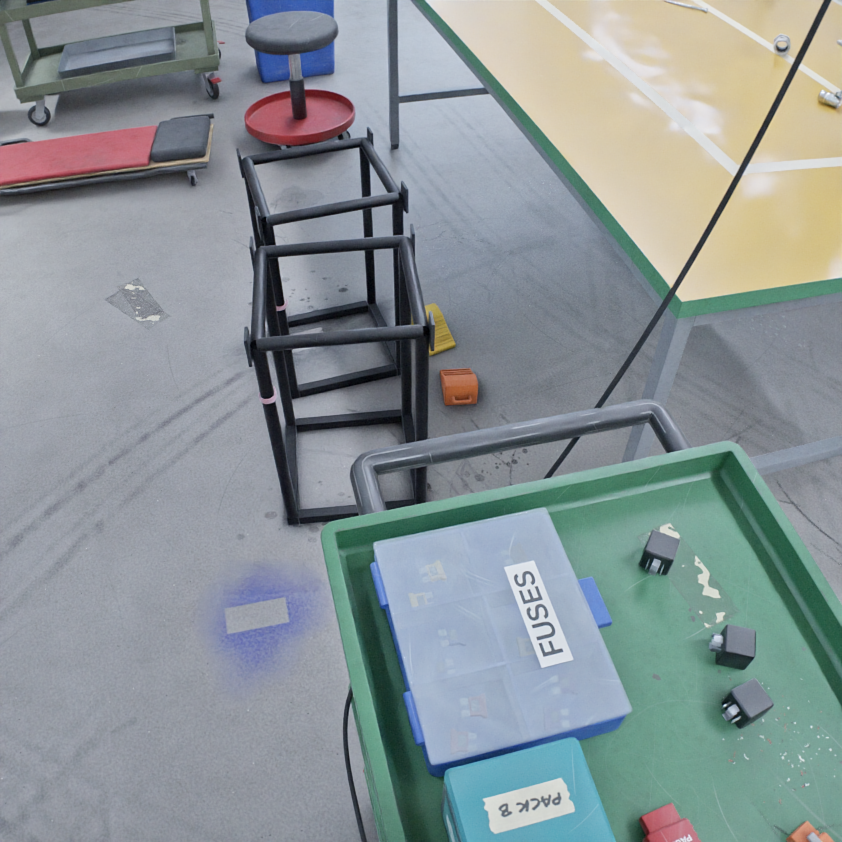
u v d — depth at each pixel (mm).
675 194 1269
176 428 1874
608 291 2234
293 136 2665
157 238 2434
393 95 2651
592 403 1927
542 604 588
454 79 3261
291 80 2688
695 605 629
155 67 2958
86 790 1282
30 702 1391
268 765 1325
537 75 1602
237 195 2603
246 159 1713
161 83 3298
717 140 1413
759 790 522
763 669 588
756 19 1937
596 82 1584
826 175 1337
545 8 1920
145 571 1598
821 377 1995
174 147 2612
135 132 2757
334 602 602
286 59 3196
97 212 2554
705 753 544
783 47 1777
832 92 1610
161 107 3118
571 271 2298
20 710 1379
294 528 1676
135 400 1939
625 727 560
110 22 3939
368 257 2031
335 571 621
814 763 534
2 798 1262
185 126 2724
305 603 1551
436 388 1963
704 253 1152
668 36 1802
